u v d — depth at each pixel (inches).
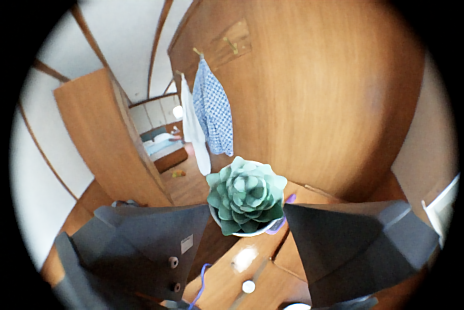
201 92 28.19
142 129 123.67
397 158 5.48
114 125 24.62
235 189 3.34
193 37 20.61
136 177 35.59
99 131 20.83
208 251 35.64
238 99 23.77
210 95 26.13
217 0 9.41
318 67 9.66
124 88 49.96
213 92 25.79
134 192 35.80
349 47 5.05
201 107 30.18
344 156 12.77
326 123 13.12
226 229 3.22
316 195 16.62
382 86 4.50
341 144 12.52
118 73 30.03
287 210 3.47
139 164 35.59
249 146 29.30
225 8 10.43
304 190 18.38
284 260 9.41
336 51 6.58
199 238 2.91
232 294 7.00
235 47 15.53
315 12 4.52
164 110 138.53
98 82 14.91
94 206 16.82
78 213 9.80
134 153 33.10
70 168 11.41
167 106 139.60
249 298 6.41
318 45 7.66
